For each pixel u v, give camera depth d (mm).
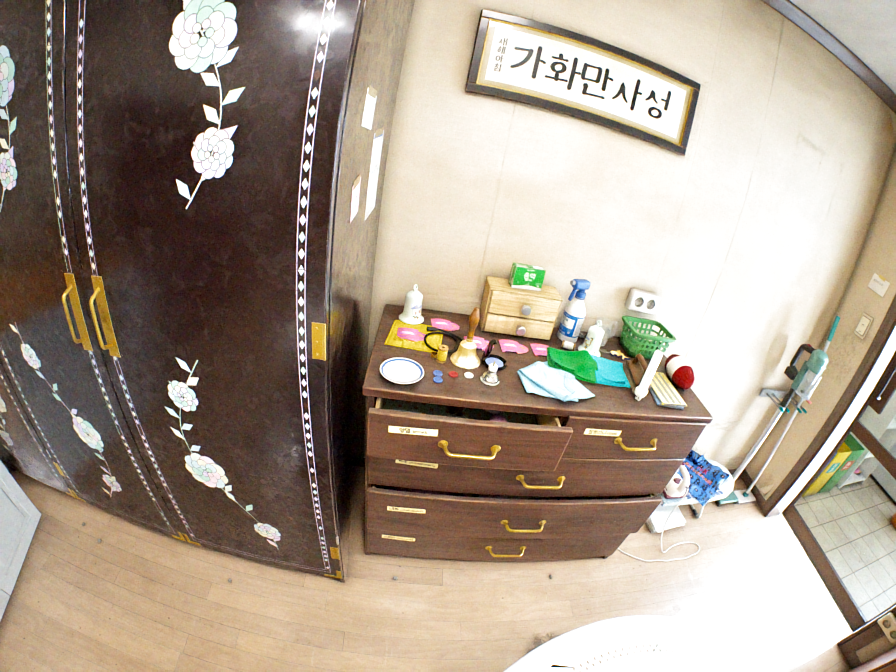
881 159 985
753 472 1858
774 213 1161
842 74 830
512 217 1184
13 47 305
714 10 795
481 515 1121
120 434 791
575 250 1243
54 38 323
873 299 1159
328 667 895
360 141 652
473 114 1020
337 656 937
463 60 935
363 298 1086
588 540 1294
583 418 972
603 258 1259
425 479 1061
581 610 1209
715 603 1204
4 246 498
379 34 559
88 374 690
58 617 651
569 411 967
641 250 1246
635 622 539
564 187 1138
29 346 638
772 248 1236
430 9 847
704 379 1549
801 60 835
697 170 1097
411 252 1229
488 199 1154
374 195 964
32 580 694
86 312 608
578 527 1196
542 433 914
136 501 951
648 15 835
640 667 457
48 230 504
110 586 837
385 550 1262
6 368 669
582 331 1383
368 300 1211
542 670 460
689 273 1291
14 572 663
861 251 1224
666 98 966
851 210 1127
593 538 1290
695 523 1623
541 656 483
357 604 1126
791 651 927
